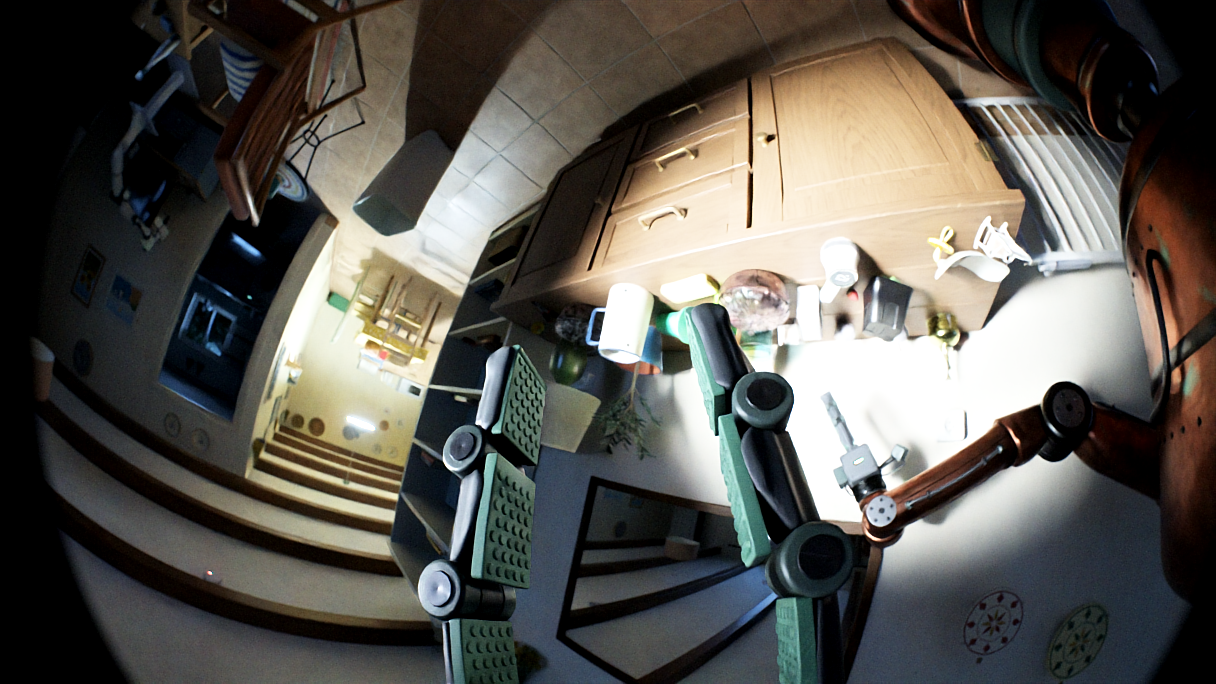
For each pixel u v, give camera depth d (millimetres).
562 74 1060
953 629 380
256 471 1761
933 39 452
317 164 1555
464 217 2072
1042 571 289
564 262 1002
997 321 574
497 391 99
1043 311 480
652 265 734
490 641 61
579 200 1128
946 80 631
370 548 1851
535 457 107
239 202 572
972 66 524
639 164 977
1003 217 319
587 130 1321
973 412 562
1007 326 551
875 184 471
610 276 813
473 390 1370
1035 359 475
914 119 452
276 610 597
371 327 2978
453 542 71
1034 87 211
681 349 1158
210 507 764
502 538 75
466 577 64
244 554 799
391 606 1287
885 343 773
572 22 842
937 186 392
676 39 866
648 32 858
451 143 1447
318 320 4272
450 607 57
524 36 898
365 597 1229
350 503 2500
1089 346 357
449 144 1454
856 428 746
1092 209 360
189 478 849
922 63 628
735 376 86
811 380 872
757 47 826
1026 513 381
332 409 4402
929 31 435
